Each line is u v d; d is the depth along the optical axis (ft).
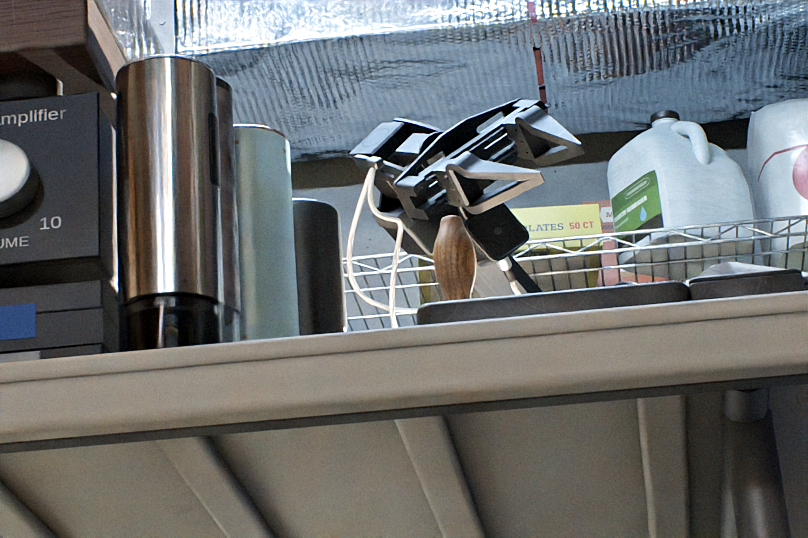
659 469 4.089
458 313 3.746
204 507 4.260
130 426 3.546
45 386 3.563
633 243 9.868
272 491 4.188
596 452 4.074
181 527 4.375
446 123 11.120
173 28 10.377
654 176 9.993
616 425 3.936
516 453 4.054
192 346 3.570
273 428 3.611
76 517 4.276
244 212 4.308
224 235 4.113
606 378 3.467
